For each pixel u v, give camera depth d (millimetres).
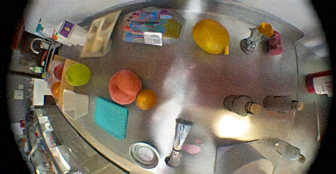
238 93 191
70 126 1580
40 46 592
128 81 183
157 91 237
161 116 228
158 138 224
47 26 335
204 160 190
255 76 183
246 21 194
